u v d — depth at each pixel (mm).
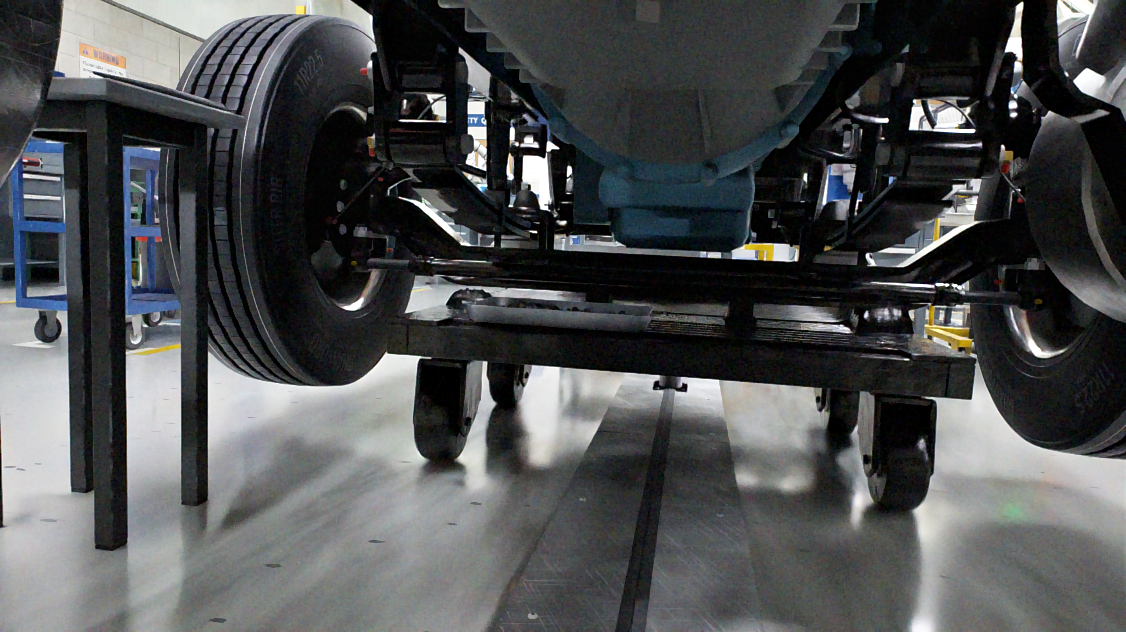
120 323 1272
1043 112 1871
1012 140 1782
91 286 1248
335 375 2052
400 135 1221
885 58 1546
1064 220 1050
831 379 1504
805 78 958
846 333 1796
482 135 11309
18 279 3212
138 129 1296
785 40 729
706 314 2072
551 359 1607
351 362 2122
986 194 2172
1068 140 1036
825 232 1825
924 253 1845
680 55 805
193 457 1496
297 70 1754
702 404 2663
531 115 1837
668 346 1558
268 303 1717
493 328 1654
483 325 1713
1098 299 1096
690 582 1262
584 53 816
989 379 2069
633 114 1141
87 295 1522
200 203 1455
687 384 3026
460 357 1645
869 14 1401
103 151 1220
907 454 1597
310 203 2055
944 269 1855
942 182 1129
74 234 1498
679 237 2098
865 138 1735
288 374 1938
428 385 1839
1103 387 1512
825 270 1840
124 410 1294
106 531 1288
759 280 1722
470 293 2033
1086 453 1698
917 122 10182
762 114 1186
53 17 642
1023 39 908
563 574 1269
